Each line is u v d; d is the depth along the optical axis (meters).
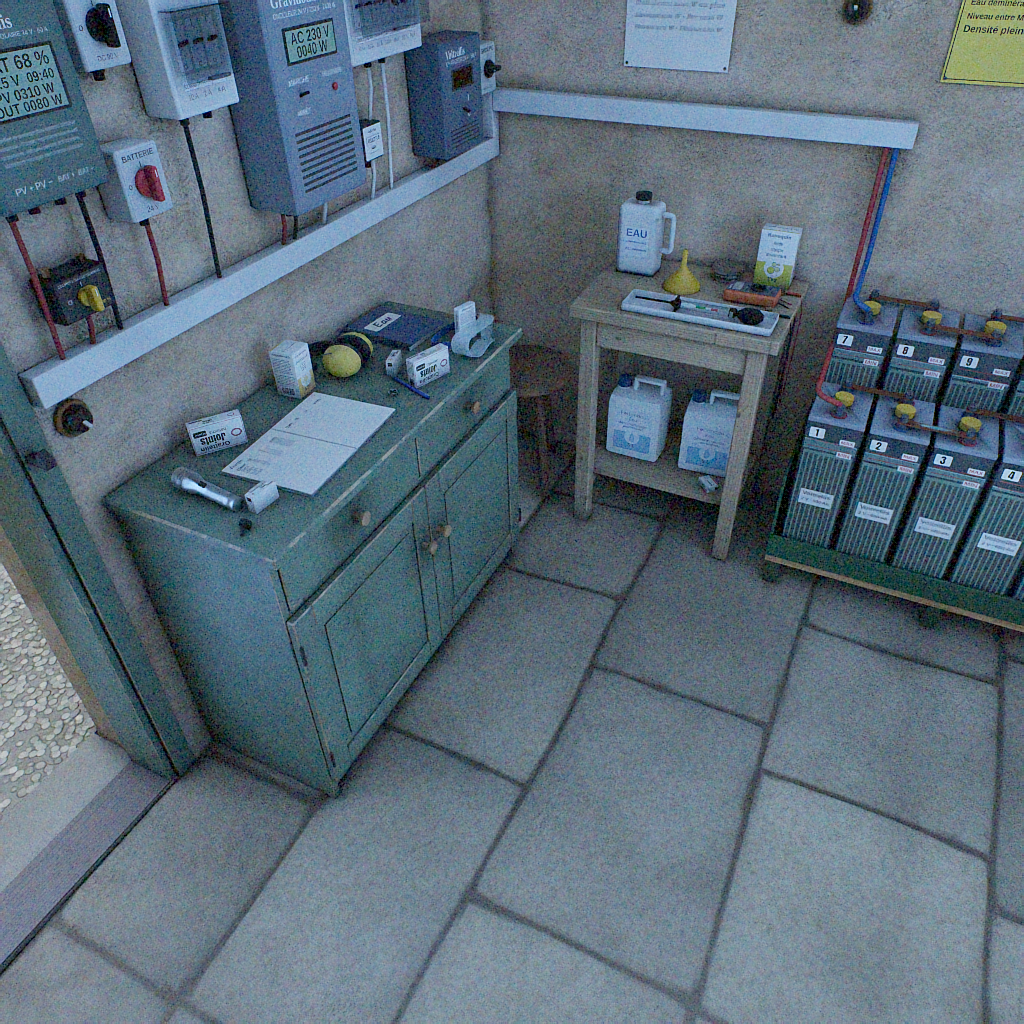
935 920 1.703
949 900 1.735
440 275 2.567
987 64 1.907
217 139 1.616
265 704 1.818
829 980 1.615
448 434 1.975
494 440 2.206
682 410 2.855
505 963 1.652
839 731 2.080
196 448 1.672
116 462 1.602
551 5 2.281
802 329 2.494
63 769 2.035
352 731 1.900
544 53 2.361
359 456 1.672
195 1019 1.585
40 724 2.147
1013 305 2.199
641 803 1.930
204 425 1.653
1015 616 2.185
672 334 2.196
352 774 2.009
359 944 1.688
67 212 1.367
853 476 2.464
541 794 1.954
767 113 2.139
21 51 1.143
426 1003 1.597
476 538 2.274
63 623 1.706
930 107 2.010
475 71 2.202
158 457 1.691
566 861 1.820
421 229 2.388
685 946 1.672
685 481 2.610
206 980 1.638
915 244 2.215
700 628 2.372
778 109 2.157
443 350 1.900
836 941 1.674
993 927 1.693
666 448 2.762
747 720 2.121
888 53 2.000
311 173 1.693
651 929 1.700
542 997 1.601
